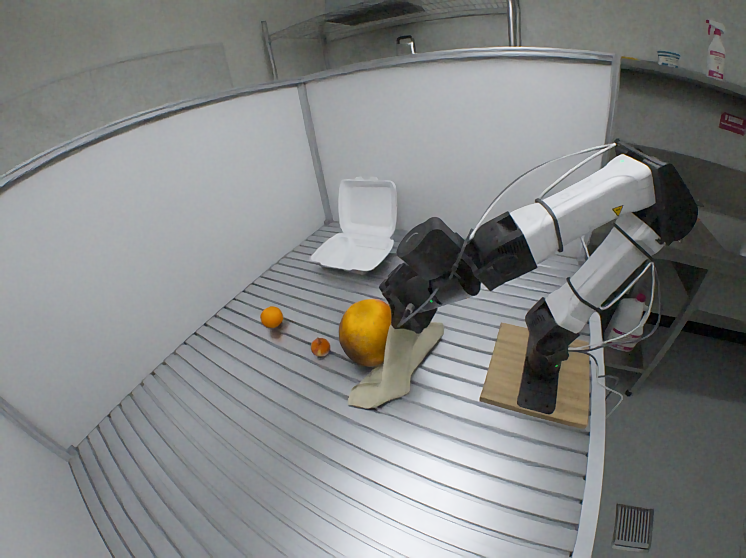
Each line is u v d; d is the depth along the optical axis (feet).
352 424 1.667
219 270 2.624
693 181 3.123
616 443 3.324
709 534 1.630
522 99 2.060
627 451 3.163
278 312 2.345
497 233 1.131
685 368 3.861
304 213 3.544
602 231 2.758
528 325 1.504
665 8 2.000
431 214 3.200
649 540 2.046
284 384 1.919
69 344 1.458
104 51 1.989
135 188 1.757
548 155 2.226
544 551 0.897
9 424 0.935
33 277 1.194
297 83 2.874
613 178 0.893
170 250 2.134
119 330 1.818
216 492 1.337
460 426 1.522
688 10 1.787
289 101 2.881
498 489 1.195
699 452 2.632
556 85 1.851
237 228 2.718
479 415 1.555
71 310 1.462
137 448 1.512
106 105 2.262
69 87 1.812
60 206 1.293
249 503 1.261
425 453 1.460
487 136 2.406
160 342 2.162
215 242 2.524
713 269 2.127
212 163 2.303
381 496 1.265
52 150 1.121
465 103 2.318
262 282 2.999
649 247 0.978
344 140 3.147
